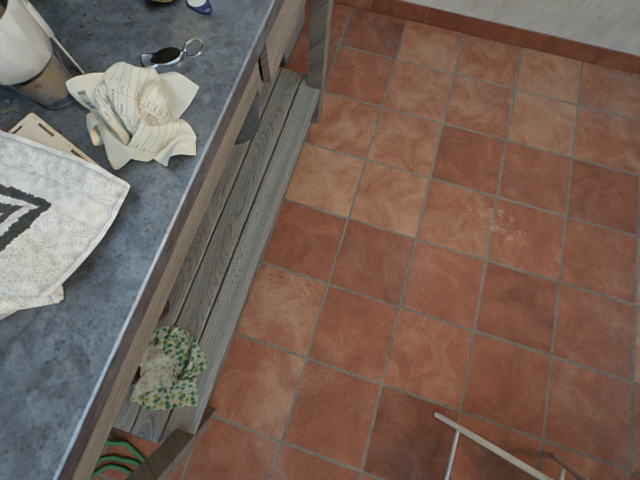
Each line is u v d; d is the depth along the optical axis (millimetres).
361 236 1202
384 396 1052
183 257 434
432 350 1090
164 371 858
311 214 1229
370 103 1366
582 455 1003
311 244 1195
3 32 260
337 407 1044
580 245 1187
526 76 1398
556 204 1233
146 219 321
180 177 333
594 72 1402
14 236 255
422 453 1006
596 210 1225
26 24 276
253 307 1133
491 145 1305
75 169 285
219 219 1009
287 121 1087
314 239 1201
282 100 1110
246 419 1036
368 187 1258
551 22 1311
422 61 1424
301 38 1464
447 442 1014
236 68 371
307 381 1066
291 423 1032
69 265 275
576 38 1339
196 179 340
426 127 1331
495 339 1099
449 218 1221
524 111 1349
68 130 350
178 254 415
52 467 262
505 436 1017
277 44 515
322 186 1260
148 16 394
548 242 1192
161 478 639
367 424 1029
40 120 305
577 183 1257
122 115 296
